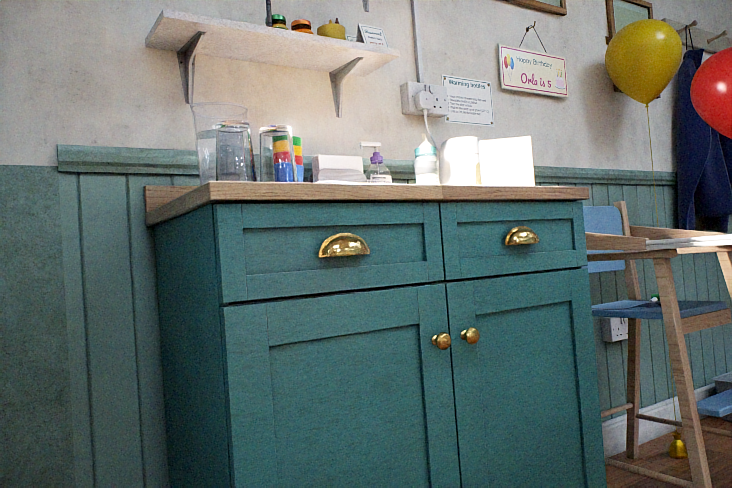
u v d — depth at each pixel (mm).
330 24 1405
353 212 1008
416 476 1053
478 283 1159
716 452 1994
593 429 1325
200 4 1338
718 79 1708
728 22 2767
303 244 959
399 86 1642
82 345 1156
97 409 1163
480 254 1179
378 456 1011
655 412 2194
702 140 2307
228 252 880
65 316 1143
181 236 1043
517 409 1206
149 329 1228
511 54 1880
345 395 983
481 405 1141
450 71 1754
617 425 2061
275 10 1443
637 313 1551
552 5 2013
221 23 1184
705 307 1557
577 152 2065
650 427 2169
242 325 884
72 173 1167
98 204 1189
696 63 2391
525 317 1238
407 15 1676
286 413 922
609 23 2211
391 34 1639
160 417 1228
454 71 1763
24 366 1099
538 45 1988
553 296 1281
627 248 1503
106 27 1221
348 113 1541
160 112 1271
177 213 1019
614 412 1893
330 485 956
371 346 1019
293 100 1454
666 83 1977
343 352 987
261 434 889
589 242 1599
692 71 2379
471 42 1812
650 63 1925
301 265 955
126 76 1237
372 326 1014
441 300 1103
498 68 1871
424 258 1097
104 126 1206
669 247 1406
